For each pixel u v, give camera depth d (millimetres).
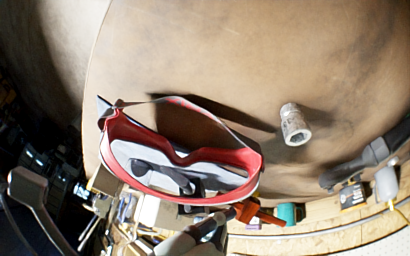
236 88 106
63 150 2784
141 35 82
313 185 259
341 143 130
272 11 59
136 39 85
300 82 89
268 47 77
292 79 89
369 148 110
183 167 182
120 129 137
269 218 279
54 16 653
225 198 126
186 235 91
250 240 510
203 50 87
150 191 126
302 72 83
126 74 110
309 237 336
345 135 118
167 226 466
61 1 555
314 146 144
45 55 1018
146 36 83
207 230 102
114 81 118
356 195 223
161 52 92
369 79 62
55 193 5519
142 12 69
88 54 1045
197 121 144
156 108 139
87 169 653
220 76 101
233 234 581
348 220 254
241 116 128
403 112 56
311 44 66
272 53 79
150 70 105
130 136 157
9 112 2084
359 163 122
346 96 83
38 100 1937
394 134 71
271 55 80
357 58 57
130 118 158
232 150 160
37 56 1014
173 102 125
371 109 80
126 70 107
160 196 131
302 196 346
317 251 272
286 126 96
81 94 1532
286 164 188
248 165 153
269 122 128
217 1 61
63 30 802
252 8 60
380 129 92
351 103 86
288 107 103
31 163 4808
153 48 90
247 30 71
